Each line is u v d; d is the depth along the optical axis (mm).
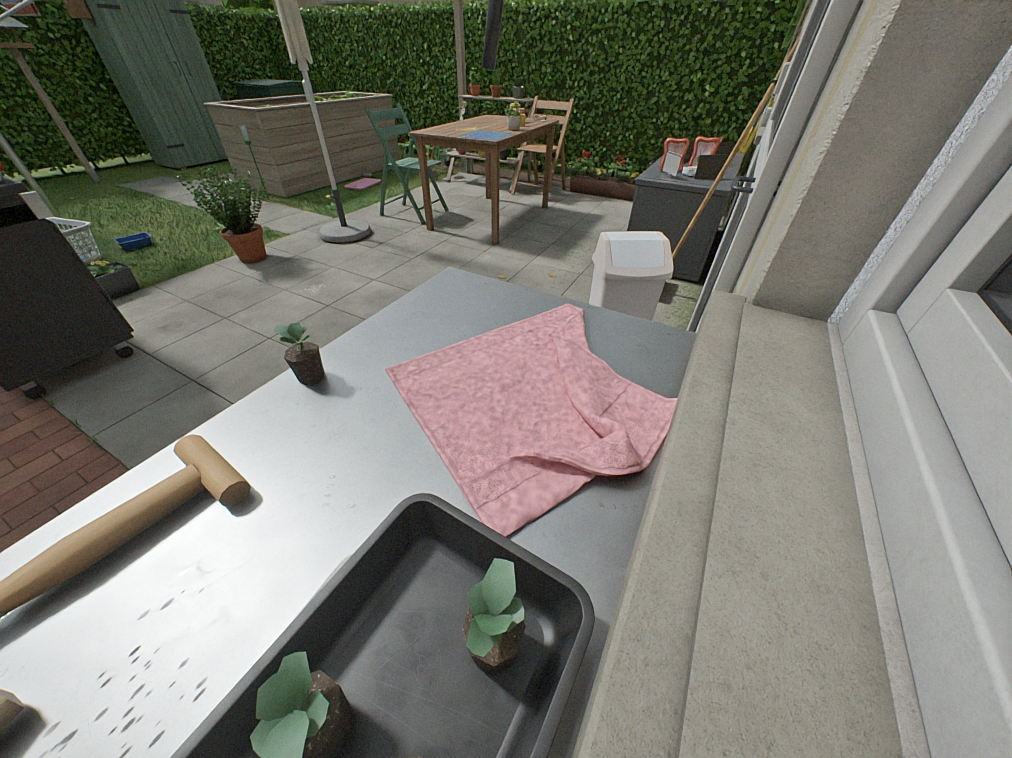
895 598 239
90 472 1415
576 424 463
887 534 263
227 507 381
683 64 3698
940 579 212
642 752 190
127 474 410
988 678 172
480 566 330
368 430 459
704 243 2427
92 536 328
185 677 278
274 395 504
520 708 262
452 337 609
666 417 469
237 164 4093
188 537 357
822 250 445
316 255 2917
